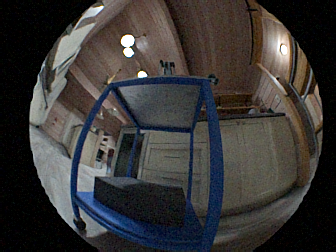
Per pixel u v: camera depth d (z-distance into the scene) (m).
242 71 1.405
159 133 0.907
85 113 3.340
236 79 1.679
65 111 2.036
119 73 3.105
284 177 0.281
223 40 1.077
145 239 0.080
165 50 2.053
